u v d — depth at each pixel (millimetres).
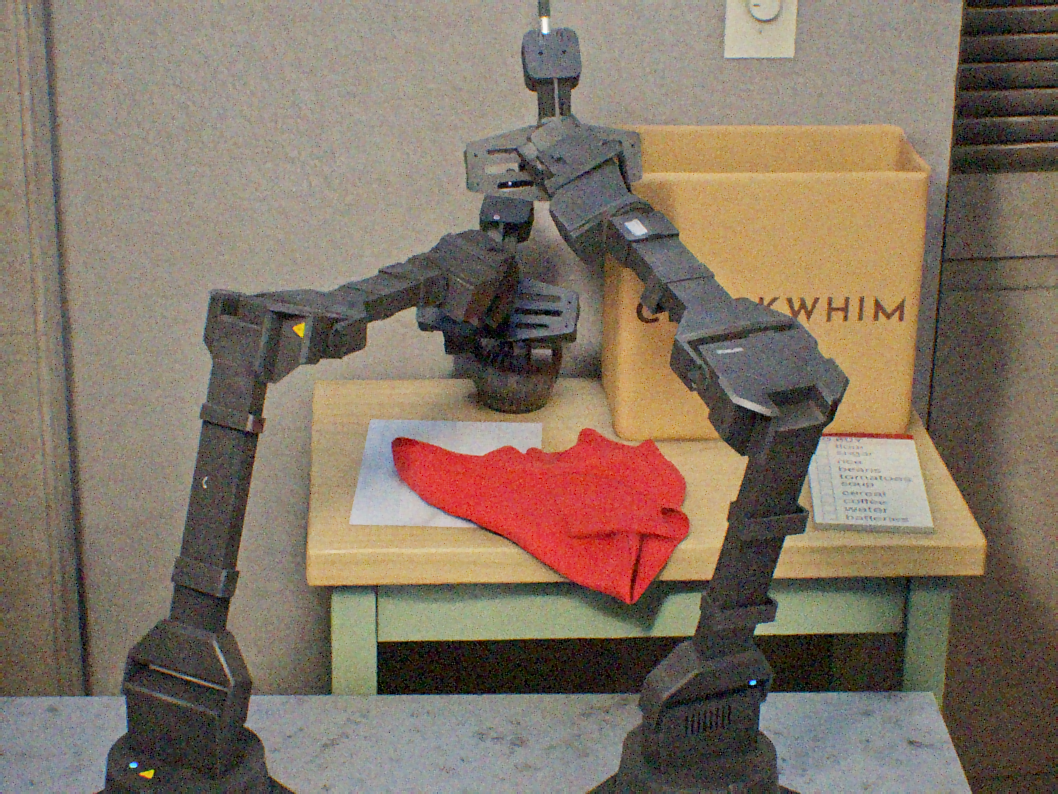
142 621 2572
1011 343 2789
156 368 2466
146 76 2351
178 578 1875
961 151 2685
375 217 2422
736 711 1909
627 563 2099
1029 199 2720
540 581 2135
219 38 2342
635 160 2081
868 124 2426
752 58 2389
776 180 2248
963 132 2688
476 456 2267
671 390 2324
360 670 2182
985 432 2826
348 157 2397
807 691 2667
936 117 2429
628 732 2114
